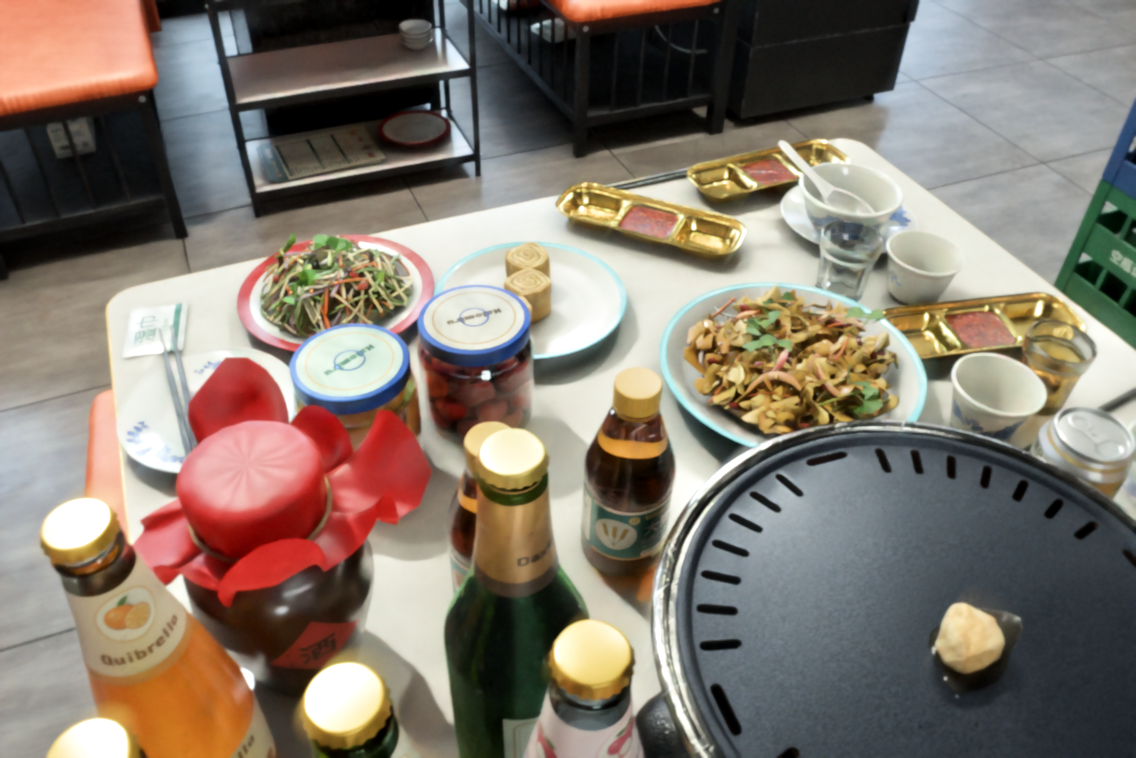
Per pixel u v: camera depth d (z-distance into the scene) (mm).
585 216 1035
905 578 549
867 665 505
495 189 2509
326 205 2433
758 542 570
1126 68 3270
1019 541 572
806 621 527
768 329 821
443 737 582
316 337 707
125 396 806
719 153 2688
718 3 2503
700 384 791
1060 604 537
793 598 538
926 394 785
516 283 868
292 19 2450
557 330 875
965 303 903
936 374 852
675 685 494
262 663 532
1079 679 500
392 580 670
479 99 2914
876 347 803
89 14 2224
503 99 2918
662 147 2706
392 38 2482
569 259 945
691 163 2640
